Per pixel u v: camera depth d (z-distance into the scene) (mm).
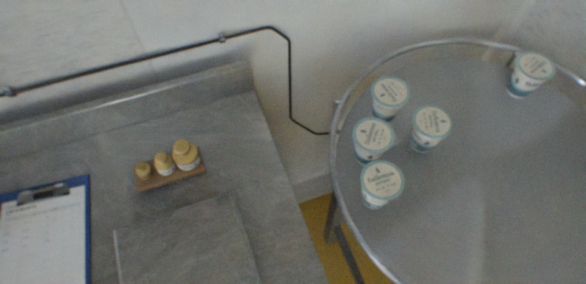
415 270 670
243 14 767
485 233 702
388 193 654
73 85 769
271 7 776
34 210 720
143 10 685
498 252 685
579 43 928
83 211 719
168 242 632
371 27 924
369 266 1503
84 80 768
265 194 740
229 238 635
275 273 669
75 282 657
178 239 634
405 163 771
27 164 771
